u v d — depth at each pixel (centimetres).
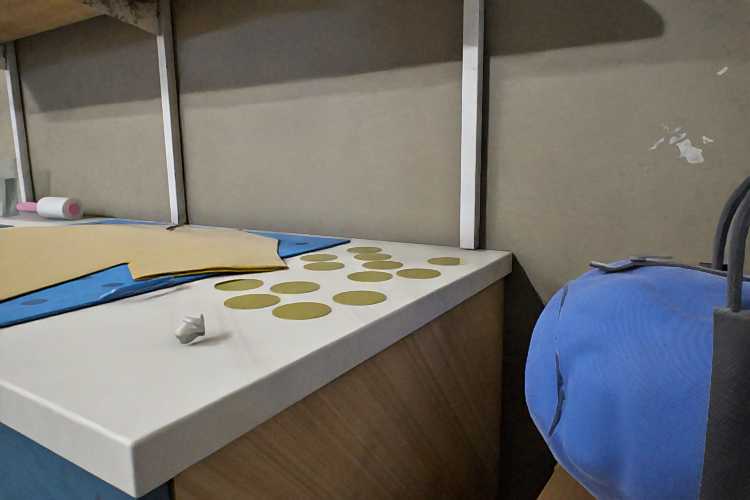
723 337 32.2
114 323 41.6
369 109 80.5
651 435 34.5
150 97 108.9
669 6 57.6
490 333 69.0
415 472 52.4
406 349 48.6
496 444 75.3
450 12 71.2
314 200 89.2
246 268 59.9
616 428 36.2
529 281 70.9
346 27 80.5
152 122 109.8
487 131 70.9
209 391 29.1
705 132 57.6
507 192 70.7
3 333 39.5
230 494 30.7
